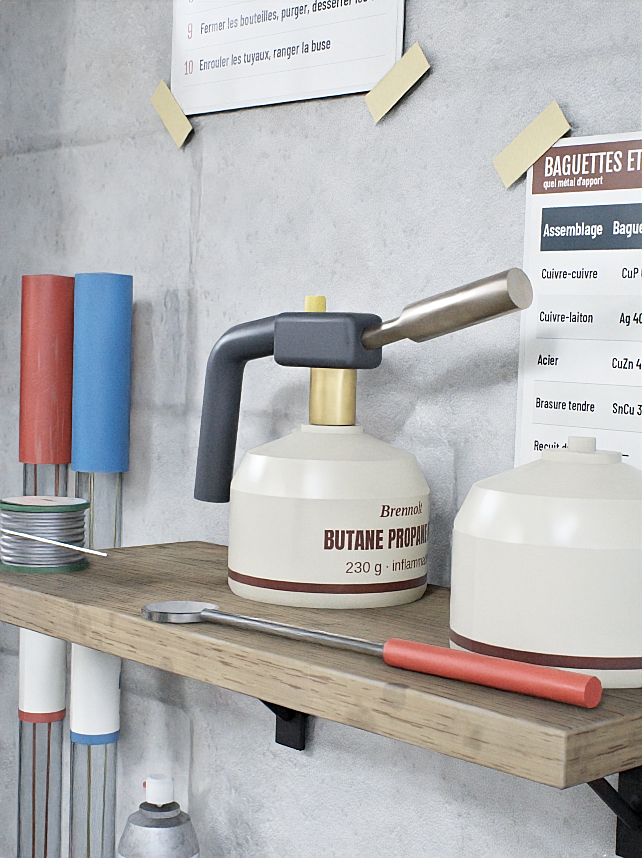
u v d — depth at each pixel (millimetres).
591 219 737
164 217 1008
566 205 748
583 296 742
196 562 875
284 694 617
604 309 732
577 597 571
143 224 1026
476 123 798
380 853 862
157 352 1017
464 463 809
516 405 781
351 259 871
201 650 658
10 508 820
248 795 949
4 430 1159
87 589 770
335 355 757
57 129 1099
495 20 789
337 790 888
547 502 580
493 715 533
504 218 785
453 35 810
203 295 977
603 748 526
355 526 731
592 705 535
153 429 1019
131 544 1039
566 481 591
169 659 675
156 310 1017
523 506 585
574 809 757
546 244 758
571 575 571
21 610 769
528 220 767
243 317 945
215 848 977
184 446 993
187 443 991
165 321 1009
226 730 966
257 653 630
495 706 541
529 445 769
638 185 716
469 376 805
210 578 817
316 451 745
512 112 780
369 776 869
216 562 878
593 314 737
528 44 773
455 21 809
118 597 748
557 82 758
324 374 767
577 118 748
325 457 739
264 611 721
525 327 770
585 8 746
